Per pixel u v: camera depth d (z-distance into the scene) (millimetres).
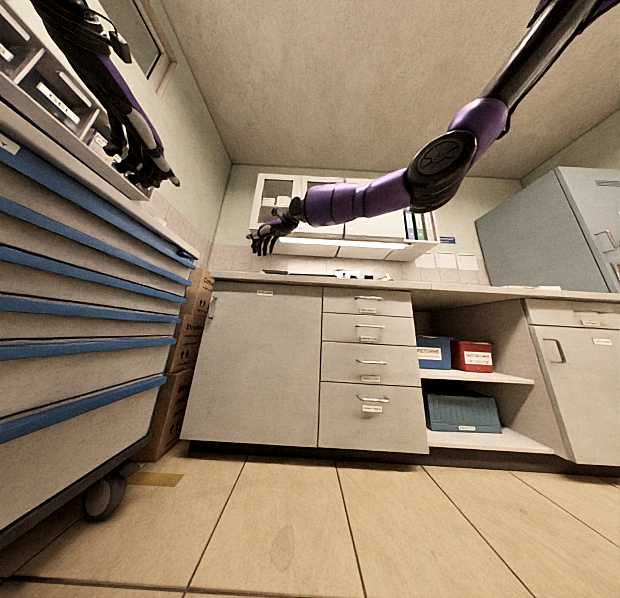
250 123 1362
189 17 909
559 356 669
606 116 1200
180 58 1009
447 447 648
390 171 1690
